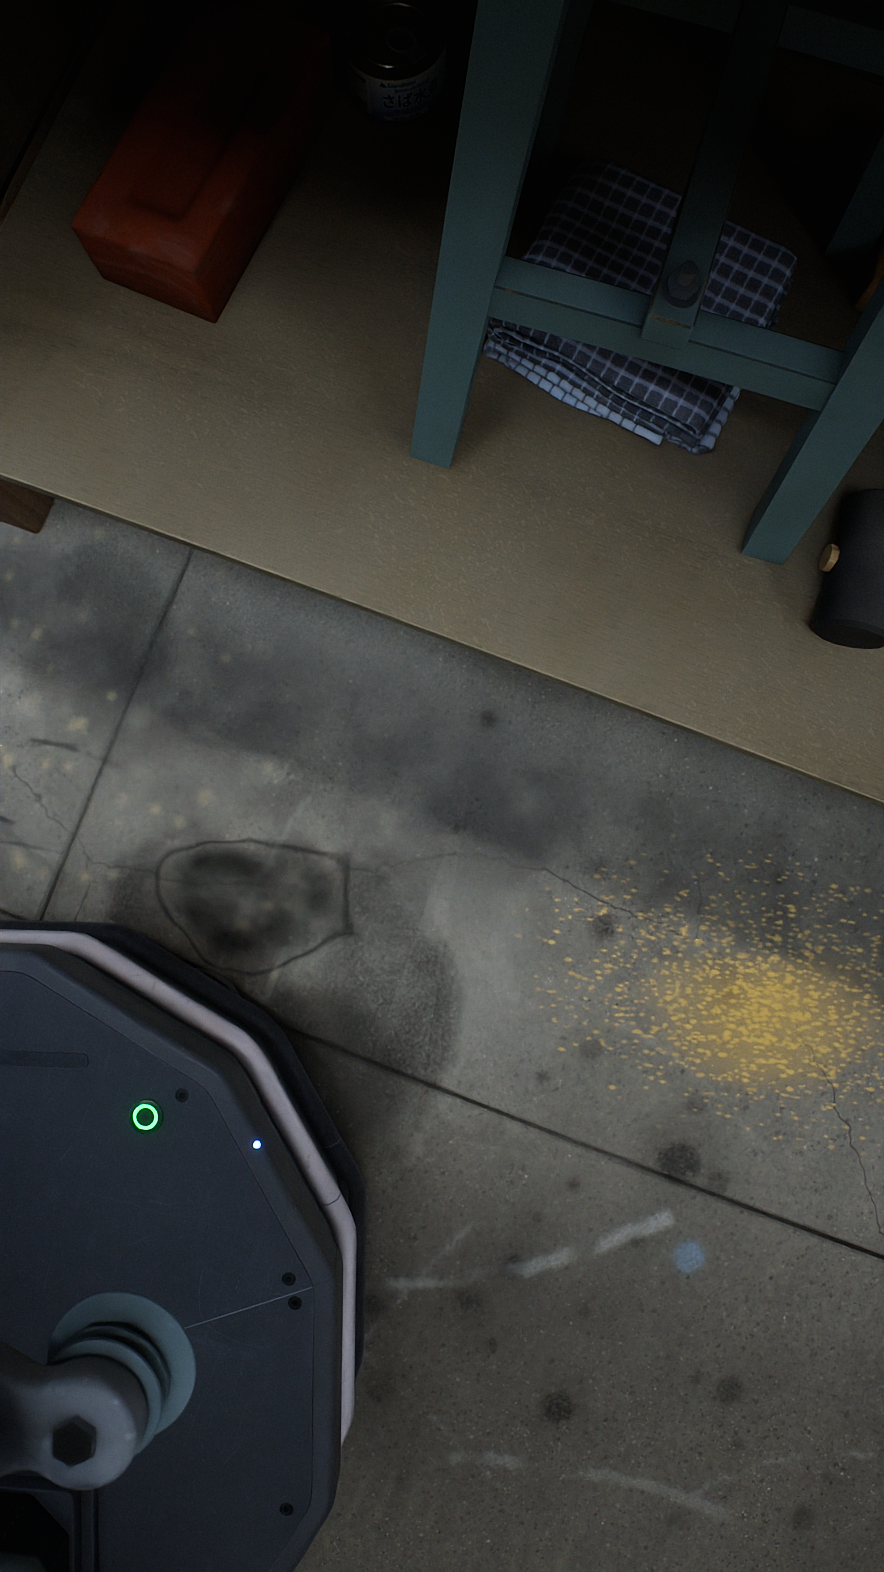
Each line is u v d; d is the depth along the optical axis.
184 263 0.612
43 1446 0.167
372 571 0.660
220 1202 0.563
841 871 0.824
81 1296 0.561
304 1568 0.789
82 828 0.840
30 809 0.842
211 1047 0.599
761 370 0.464
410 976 0.824
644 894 0.826
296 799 0.838
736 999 0.818
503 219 0.411
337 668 0.845
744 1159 0.808
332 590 0.659
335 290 0.676
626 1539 0.786
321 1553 0.789
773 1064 0.813
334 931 0.828
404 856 0.832
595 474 0.662
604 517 0.660
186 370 0.673
